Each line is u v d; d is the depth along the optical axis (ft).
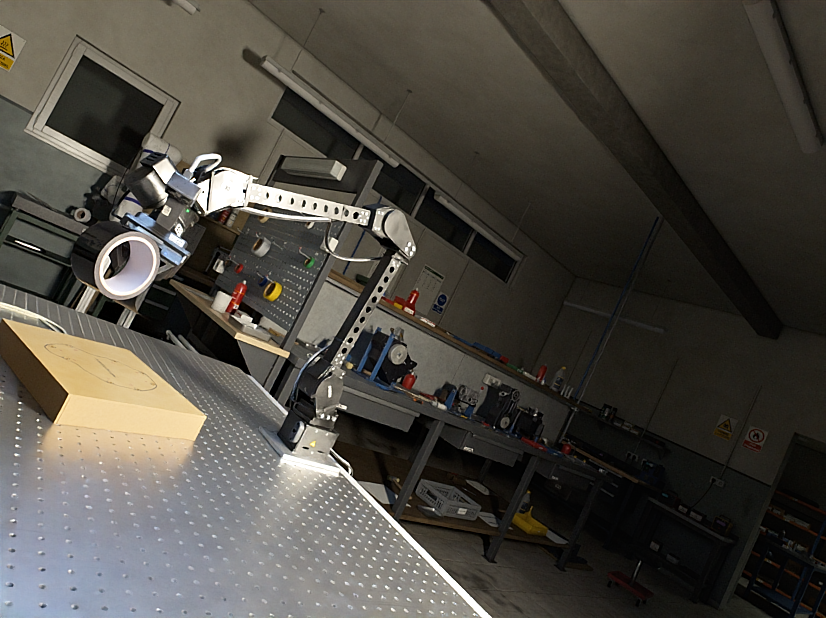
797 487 33.331
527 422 13.840
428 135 20.239
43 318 4.194
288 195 3.294
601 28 10.683
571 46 11.009
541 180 19.319
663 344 25.012
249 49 16.994
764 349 22.069
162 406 3.070
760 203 14.056
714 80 10.599
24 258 14.832
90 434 2.675
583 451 23.063
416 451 16.086
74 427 2.666
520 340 28.290
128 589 1.731
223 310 9.350
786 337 21.690
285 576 2.255
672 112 12.162
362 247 21.192
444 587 2.906
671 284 23.578
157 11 15.303
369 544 2.989
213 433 3.540
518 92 14.392
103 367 3.247
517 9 10.267
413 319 11.702
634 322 23.407
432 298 23.963
